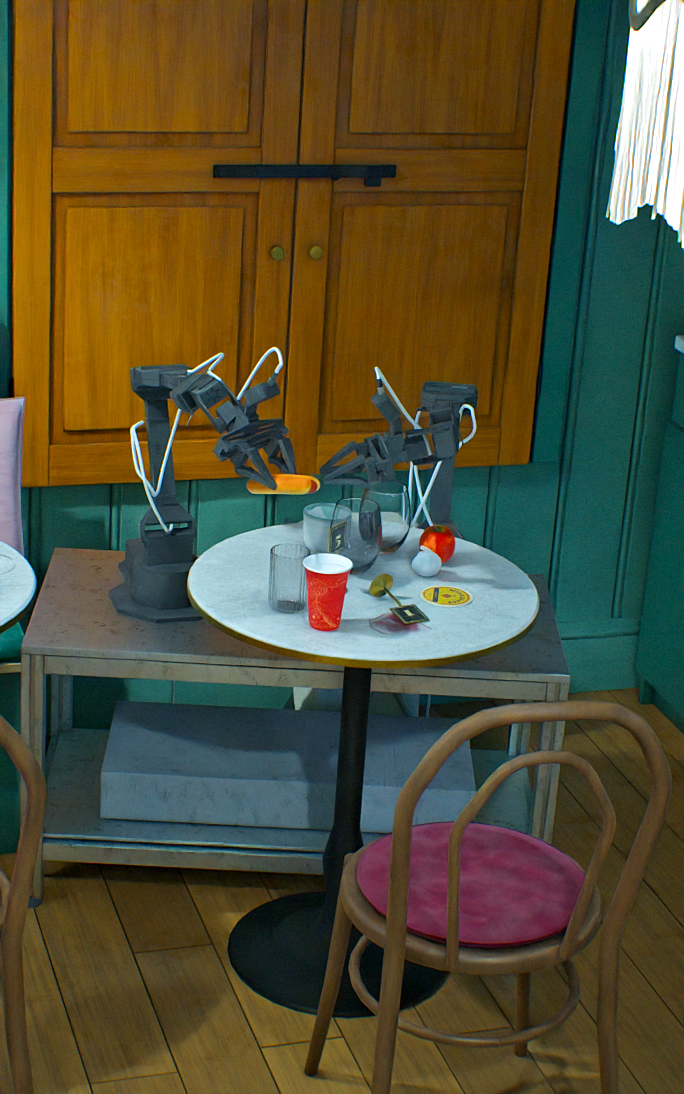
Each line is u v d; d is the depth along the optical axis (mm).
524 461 4556
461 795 3825
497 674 3639
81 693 4459
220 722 4029
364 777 3848
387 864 3101
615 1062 3037
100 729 4191
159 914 3822
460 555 3610
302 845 3797
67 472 4245
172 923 3796
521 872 3101
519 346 4447
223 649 3656
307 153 4145
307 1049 3452
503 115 4244
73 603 3809
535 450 4559
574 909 2913
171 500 3799
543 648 3743
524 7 4171
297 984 3593
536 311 4428
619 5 4269
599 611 4804
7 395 4150
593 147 4364
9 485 3987
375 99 4150
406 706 4306
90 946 3708
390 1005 2925
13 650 3821
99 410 4220
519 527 4656
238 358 4278
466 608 3387
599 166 4385
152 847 3779
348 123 4161
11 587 3356
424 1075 3404
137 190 4069
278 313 4254
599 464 4657
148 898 3873
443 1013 3575
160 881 3933
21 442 4024
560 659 3702
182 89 4025
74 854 3777
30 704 3670
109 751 3886
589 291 4492
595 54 4255
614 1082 3041
